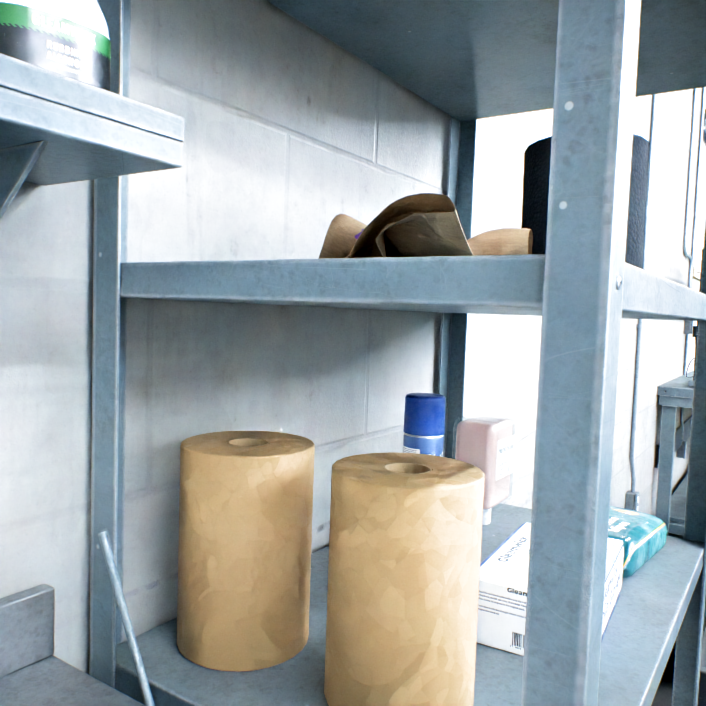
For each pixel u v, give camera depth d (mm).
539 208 685
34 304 554
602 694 574
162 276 542
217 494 580
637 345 2713
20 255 541
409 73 949
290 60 805
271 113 782
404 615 497
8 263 533
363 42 846
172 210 669
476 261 390
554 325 362
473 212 1284
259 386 797
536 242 689
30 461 560
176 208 673
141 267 556
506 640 640
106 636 594
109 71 474
